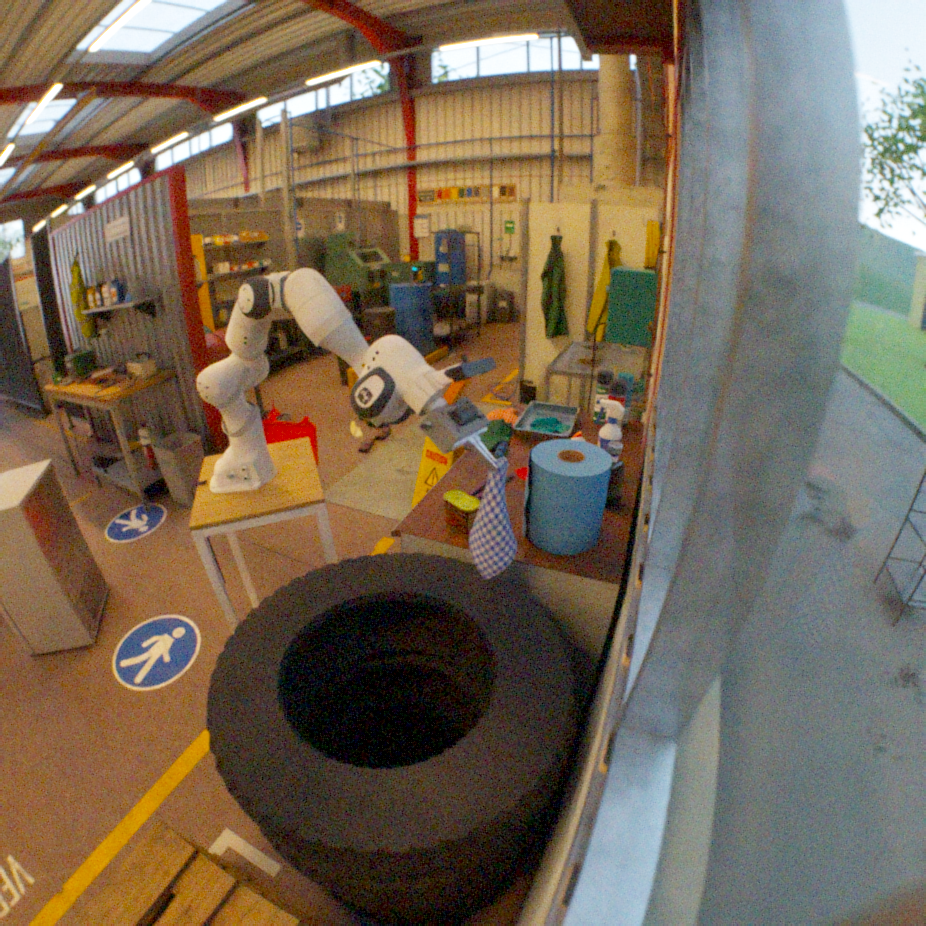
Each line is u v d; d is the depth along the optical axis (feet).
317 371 19.160
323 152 27.909
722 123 1.440
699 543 1.177
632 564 3.358
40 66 11.031
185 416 10.120
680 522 2.393
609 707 1.945
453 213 26.892
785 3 0.472
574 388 13.663
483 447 2.944
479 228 26.848
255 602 5.954
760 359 0.909
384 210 26.722
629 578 3.329
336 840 1.616
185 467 9.213
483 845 1.794
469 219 26.806
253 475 4.284
